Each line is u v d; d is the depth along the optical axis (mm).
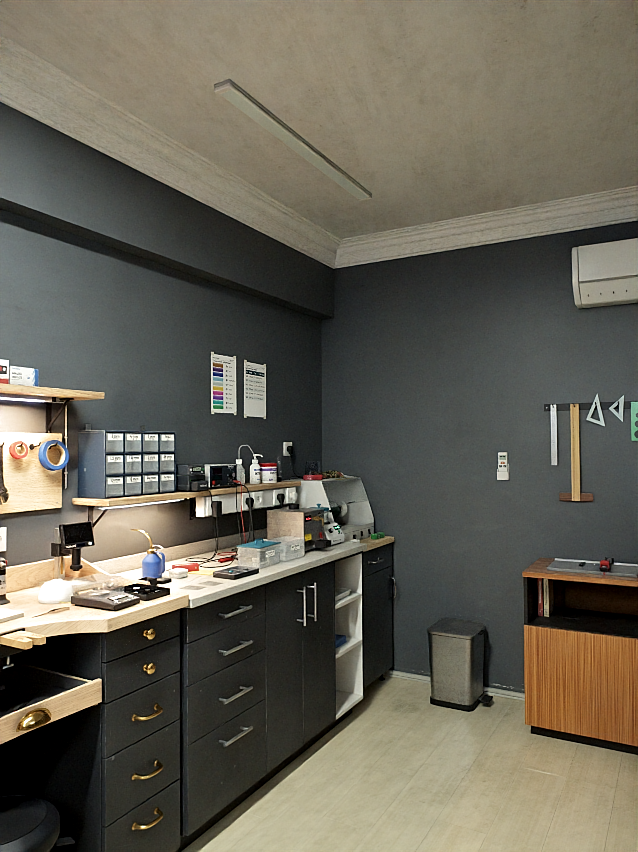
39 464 2337
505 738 3081
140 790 1991
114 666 1912
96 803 1886
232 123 2580
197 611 2229
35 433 2326
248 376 3512
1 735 1599
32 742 2032
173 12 1913
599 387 3398
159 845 2057
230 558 2892
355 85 2312
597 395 3379
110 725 1893
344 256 4127
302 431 4003
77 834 1922
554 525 3493
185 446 3055
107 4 1875
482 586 3678
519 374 3604
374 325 4052
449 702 3444
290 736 2735
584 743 3011
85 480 2480
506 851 2218
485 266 3713
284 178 3116
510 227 3607
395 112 2502
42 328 2378
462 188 3249
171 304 2990
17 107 2183
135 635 1988
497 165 2982
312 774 2755
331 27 1988
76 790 1929
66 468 2449
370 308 4069
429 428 3857
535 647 3075
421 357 3893
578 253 3277
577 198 3366
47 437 2369
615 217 3357
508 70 2222
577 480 3412
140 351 2811
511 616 3593
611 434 3364
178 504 3004
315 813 2460
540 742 3035
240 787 2421
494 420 3667
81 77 2247
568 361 3477
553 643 3035
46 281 2397
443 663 3461
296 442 3938
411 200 3406
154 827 2040
